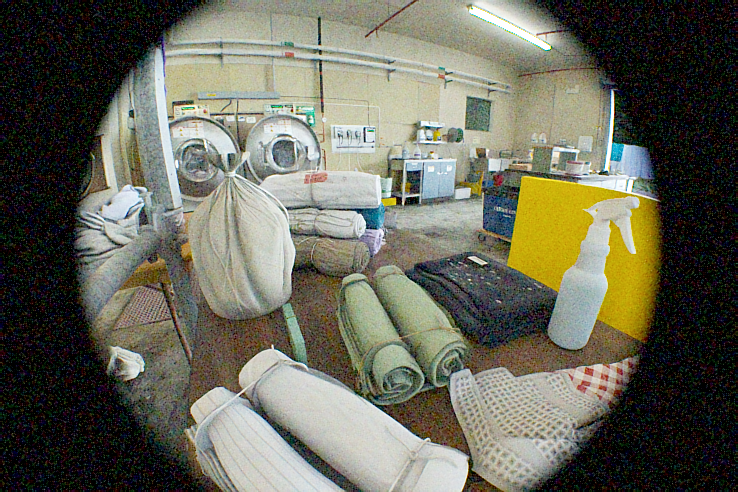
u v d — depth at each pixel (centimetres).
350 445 22.0
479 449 26.5
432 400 34.7
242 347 44.8
